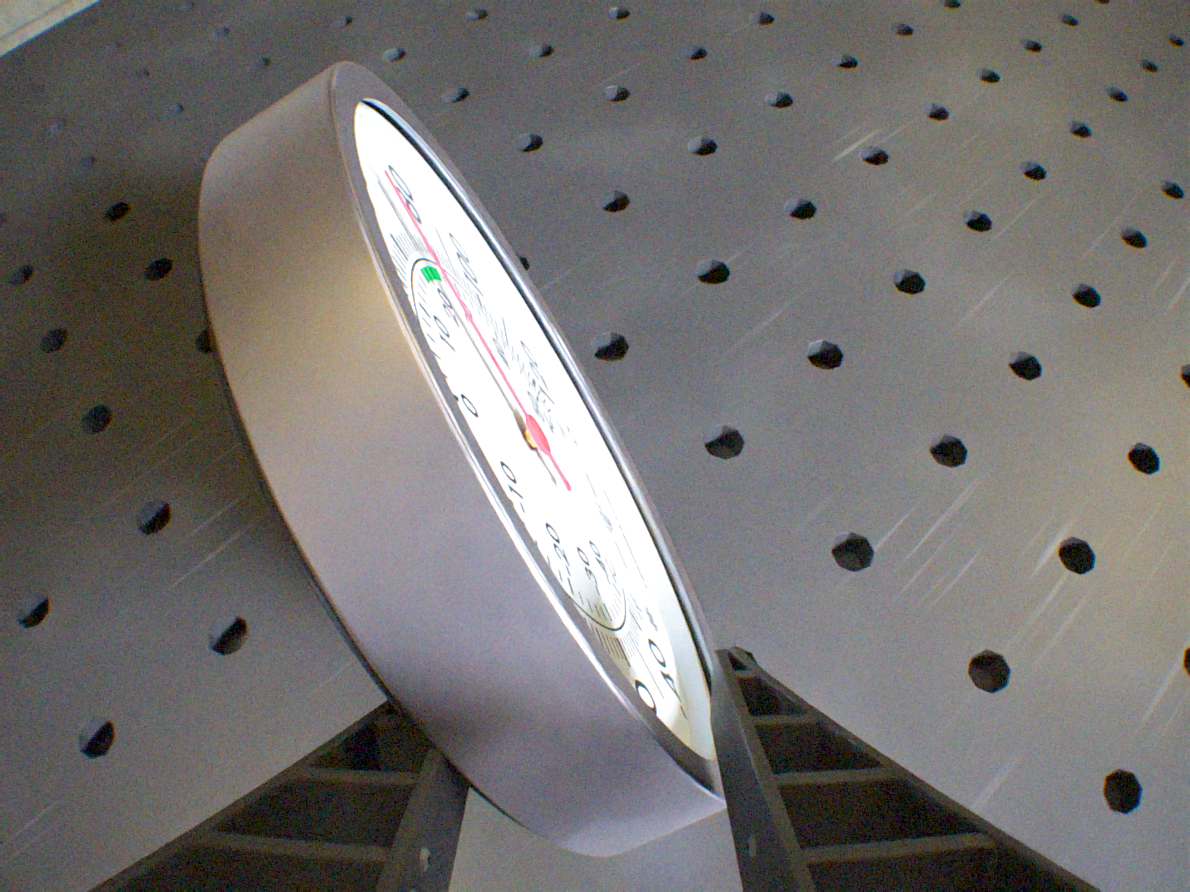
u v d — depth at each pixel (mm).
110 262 315
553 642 89
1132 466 249
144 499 255
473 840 199
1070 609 225
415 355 86
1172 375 269
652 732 97
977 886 75
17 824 198
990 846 74
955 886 75
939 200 316
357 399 87
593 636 96
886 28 386
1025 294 289
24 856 194
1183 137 344
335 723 216
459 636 89
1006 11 400
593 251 305
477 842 199
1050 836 192
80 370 285
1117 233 307
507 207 319
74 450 266
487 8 402
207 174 109
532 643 89
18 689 220
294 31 402
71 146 362
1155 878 182
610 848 118
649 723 97
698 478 253
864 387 269
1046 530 239
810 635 226
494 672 90
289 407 88
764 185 322
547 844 199
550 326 222
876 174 325
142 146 356
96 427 280
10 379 284
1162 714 206
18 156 363
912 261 299
